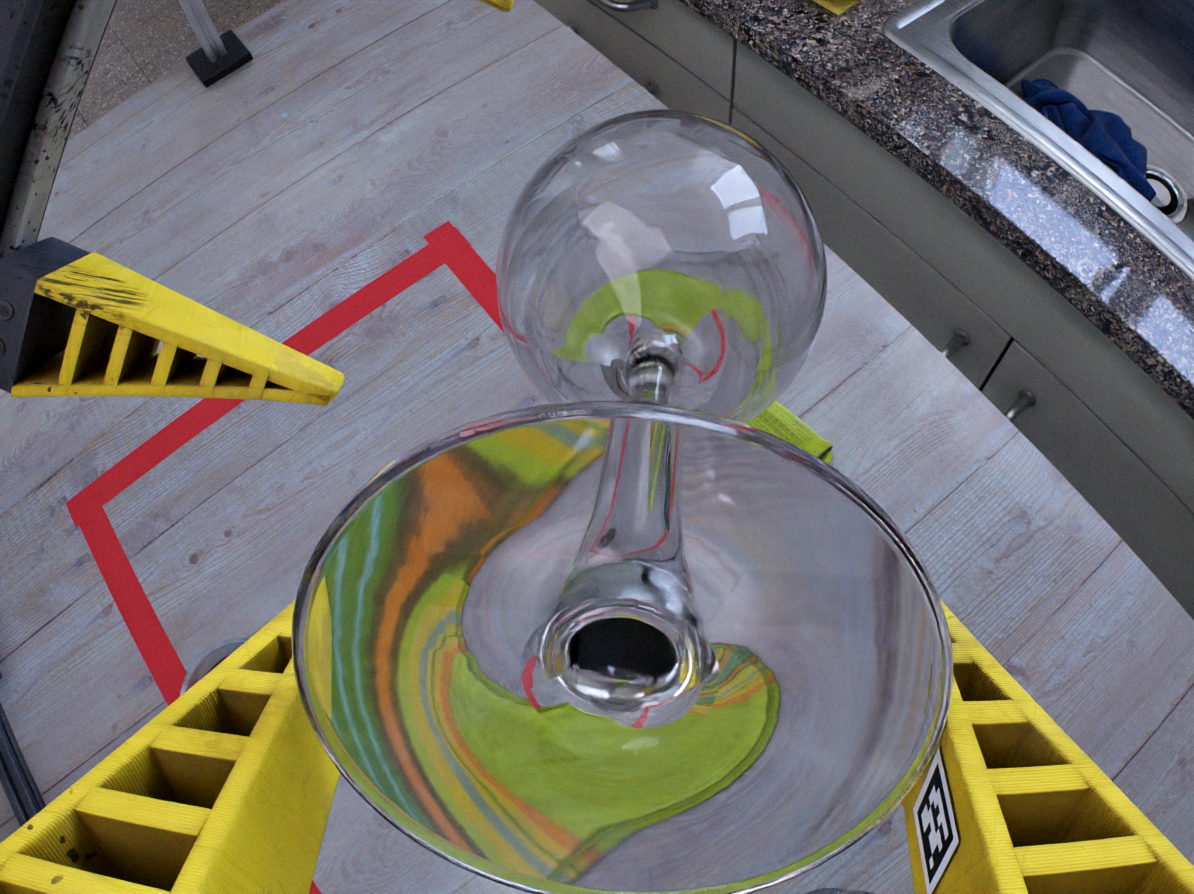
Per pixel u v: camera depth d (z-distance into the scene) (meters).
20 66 0.153
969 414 0.674
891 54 0.772
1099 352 0.748
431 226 0.775
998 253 0.783
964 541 0.633
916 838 0.097
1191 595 0.824
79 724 0.611
